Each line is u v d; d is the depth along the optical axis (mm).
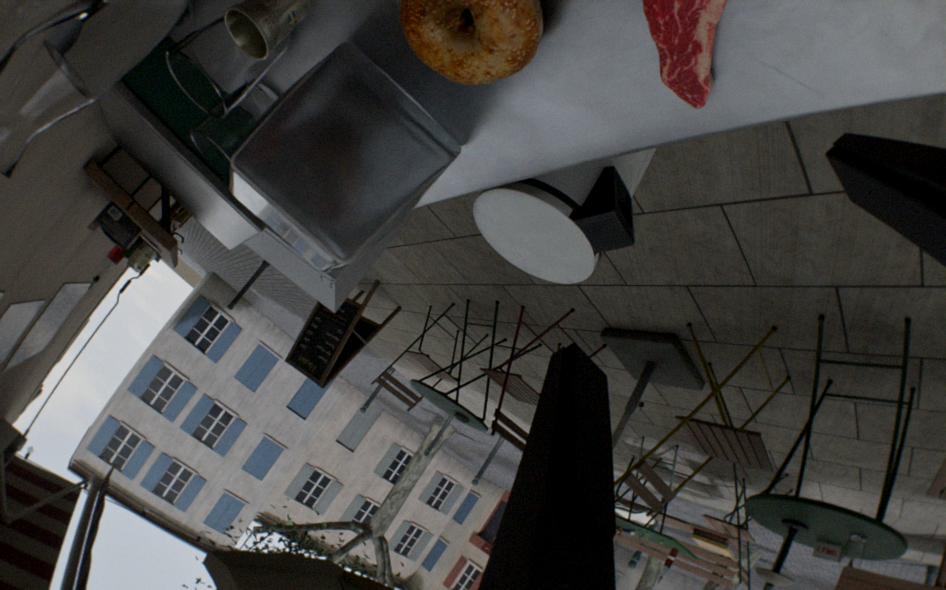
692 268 1661
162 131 591
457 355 4730
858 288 1195
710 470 3314
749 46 175
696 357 2140
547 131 304
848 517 909
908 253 973
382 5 285
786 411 2003
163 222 1072
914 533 2045
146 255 1453
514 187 919
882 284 1114
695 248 1567
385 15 292
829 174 1000
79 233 1223
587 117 273
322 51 364
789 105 184
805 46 157
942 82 120
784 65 171
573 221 888
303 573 2279
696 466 3422
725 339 1876
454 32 248
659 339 2130
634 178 1020
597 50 229
